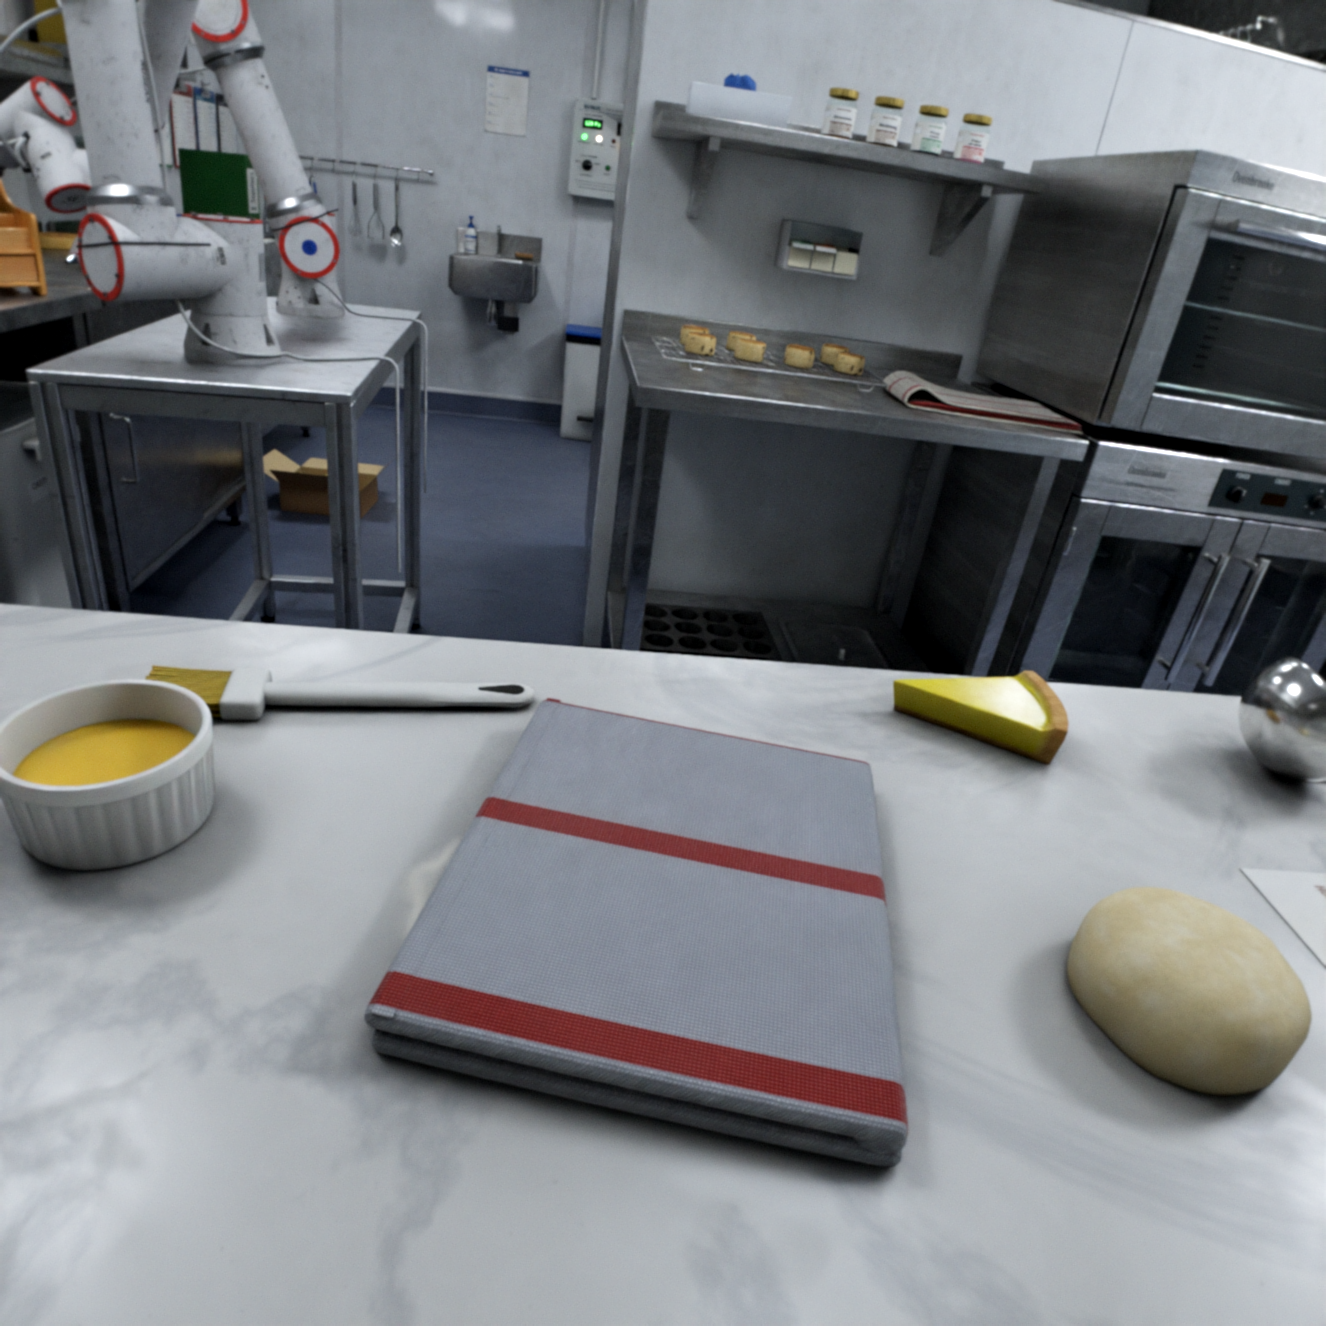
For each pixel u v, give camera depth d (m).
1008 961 0.378
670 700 0.545
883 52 1.871
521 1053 0.286
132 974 0.311
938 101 1.928
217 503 2.713
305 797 0.415
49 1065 0.274
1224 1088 0.321
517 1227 0.252
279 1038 0.297
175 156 3.423
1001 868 0.437
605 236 4.493
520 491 3.775
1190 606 1.856
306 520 3.150
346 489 1.296
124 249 1.117
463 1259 0.242
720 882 0.372
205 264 1.219
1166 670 1.894
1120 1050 0.340
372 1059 0.296
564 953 0.325
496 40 4.018
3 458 1.533
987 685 0.572
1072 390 1.755
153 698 0.404
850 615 2.452
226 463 2.786
